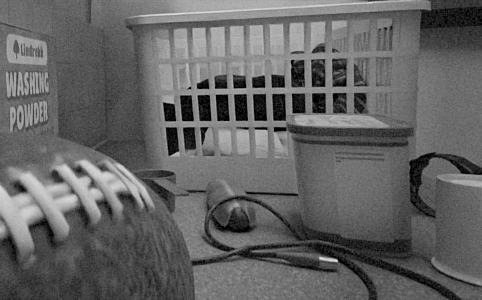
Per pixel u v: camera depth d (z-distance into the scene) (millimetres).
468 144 1213
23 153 185
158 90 756
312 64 959
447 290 416
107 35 1403
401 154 493
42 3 940
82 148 222
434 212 641
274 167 730
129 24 765
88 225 168
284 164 727
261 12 718
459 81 1221
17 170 172
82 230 164
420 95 1236
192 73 746
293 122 561
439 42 1232
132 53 1386
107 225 174
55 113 527
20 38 424
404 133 486
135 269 173
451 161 612
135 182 210
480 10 1169
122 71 1390
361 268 452
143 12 1384
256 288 424
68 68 1054
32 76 453
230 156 795
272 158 730
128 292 166
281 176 729
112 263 166
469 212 447
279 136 842
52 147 200
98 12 1365
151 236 192
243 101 846
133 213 189
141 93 772
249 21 730
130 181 210
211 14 730
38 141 203
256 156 778
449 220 459
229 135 818
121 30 1395
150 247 186
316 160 511
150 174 688
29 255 146
